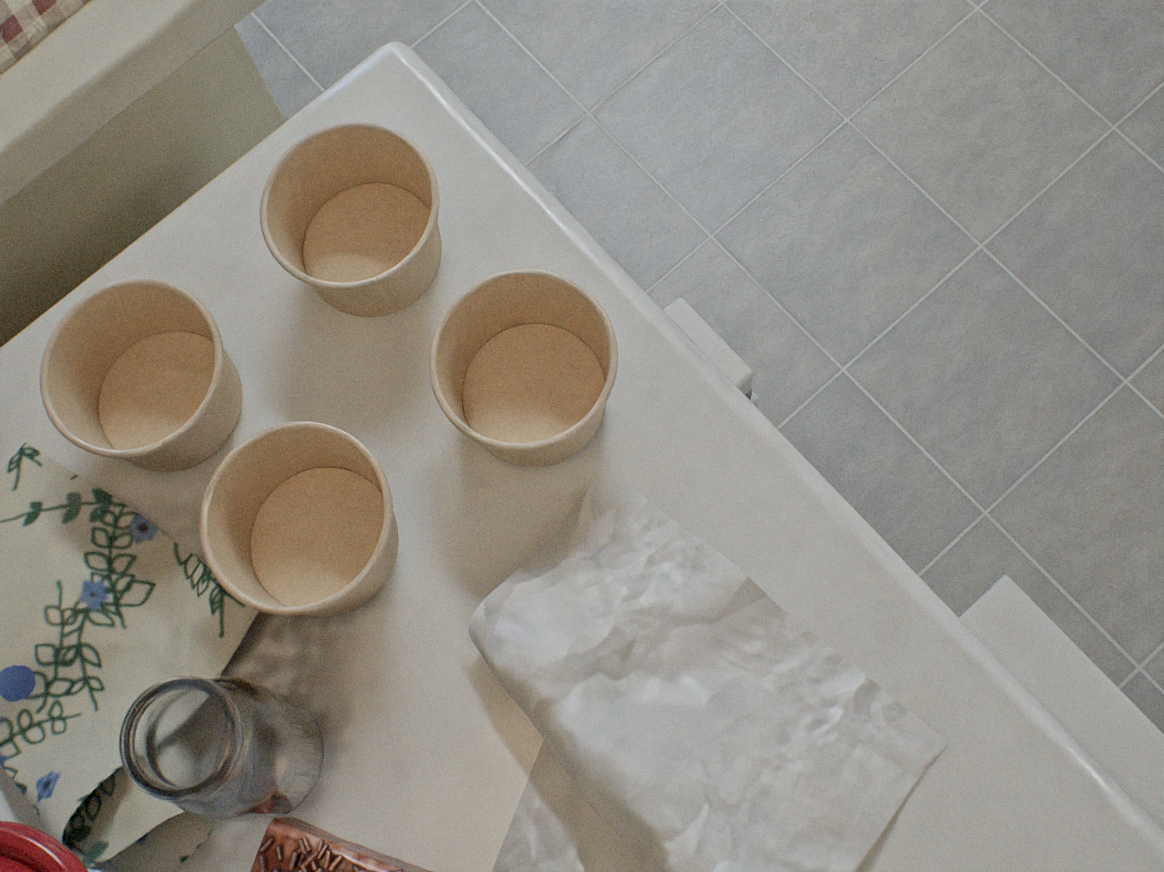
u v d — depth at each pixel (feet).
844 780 2.007
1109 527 4.909
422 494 2.211
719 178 5.410
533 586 2.097
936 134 5.403
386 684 2.126
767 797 1.981
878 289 5.231
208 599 2.114
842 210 5.336
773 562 2.141
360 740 2.104
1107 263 5.200
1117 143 5.340
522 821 2.041
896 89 5.472
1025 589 4.866
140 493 2.243
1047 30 5.503
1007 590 2.159
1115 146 5.337
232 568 2.066
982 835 2.004
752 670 2.085
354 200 2.345
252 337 2.311
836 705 2.055
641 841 1.930
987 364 5.116
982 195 5.314
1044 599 4.851
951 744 2.044
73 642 2.124
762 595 2.101
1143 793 2.058
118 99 2.357
